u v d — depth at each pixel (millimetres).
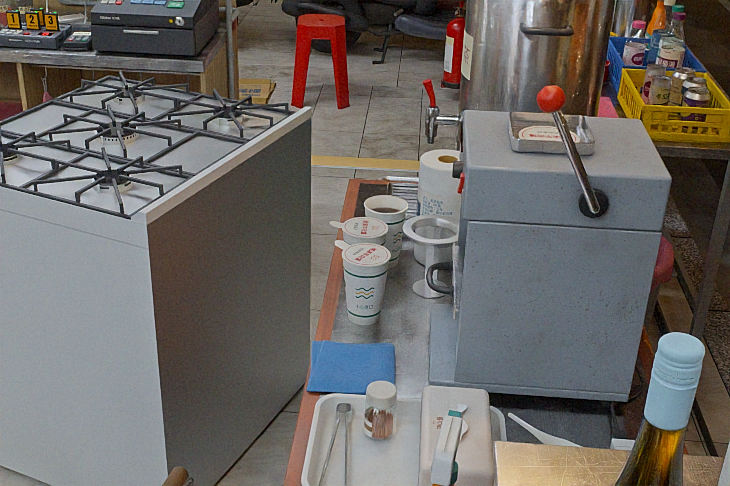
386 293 1881
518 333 1517
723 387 3097
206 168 2272
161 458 2320
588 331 1506
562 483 984
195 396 2378
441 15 6091
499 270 1467
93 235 2095
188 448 2406
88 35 3354
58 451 2489
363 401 1529
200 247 2239
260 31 6716
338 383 1600
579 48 1863
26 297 2281
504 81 1902
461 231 1705
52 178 2213
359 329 1762
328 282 1916
